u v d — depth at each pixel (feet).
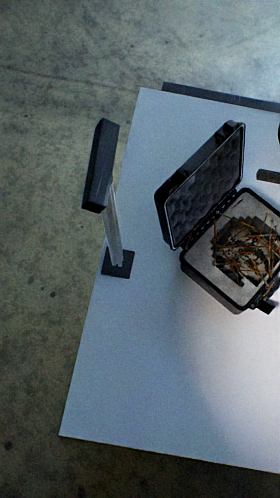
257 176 2.472
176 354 3.055
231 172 3.000
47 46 7.264
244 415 2.974
